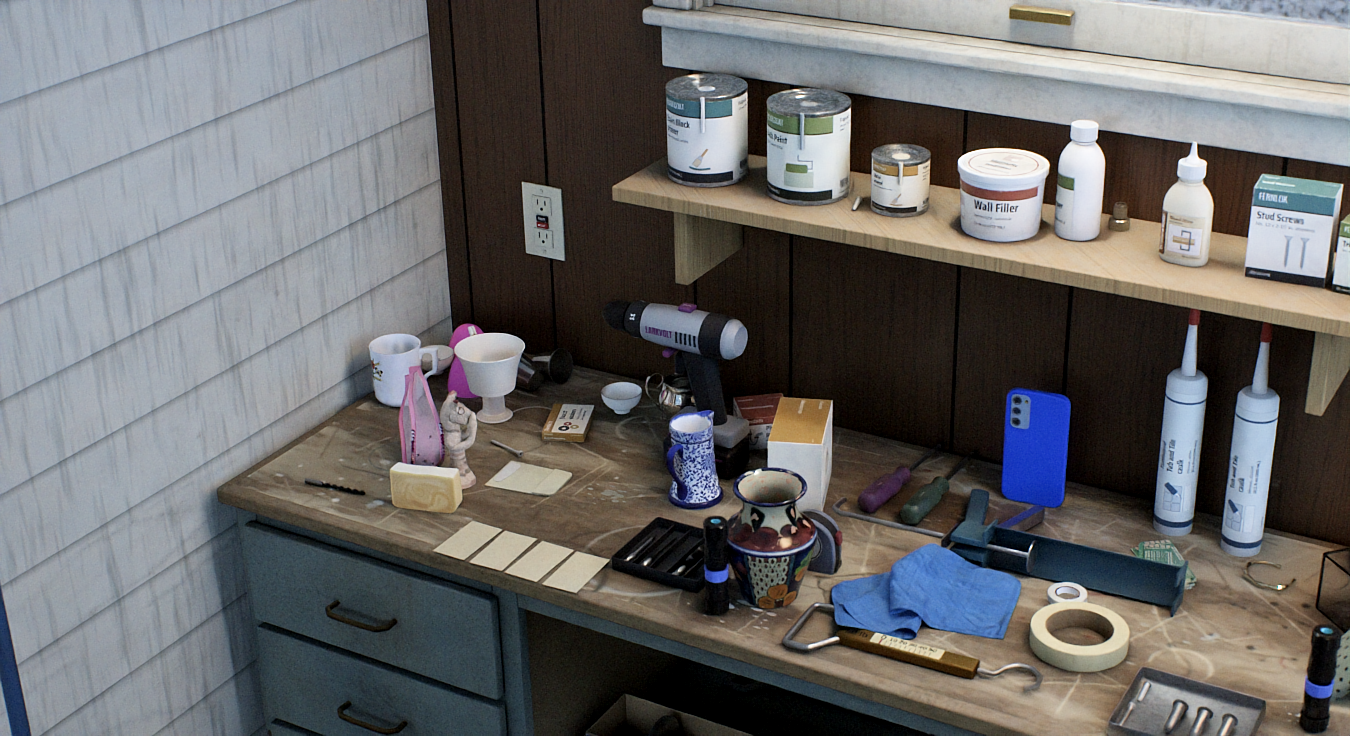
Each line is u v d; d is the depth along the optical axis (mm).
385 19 2733
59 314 2303
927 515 2480
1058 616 2227
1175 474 2385
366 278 2815
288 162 2612
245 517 2601
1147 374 2457
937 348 2599
